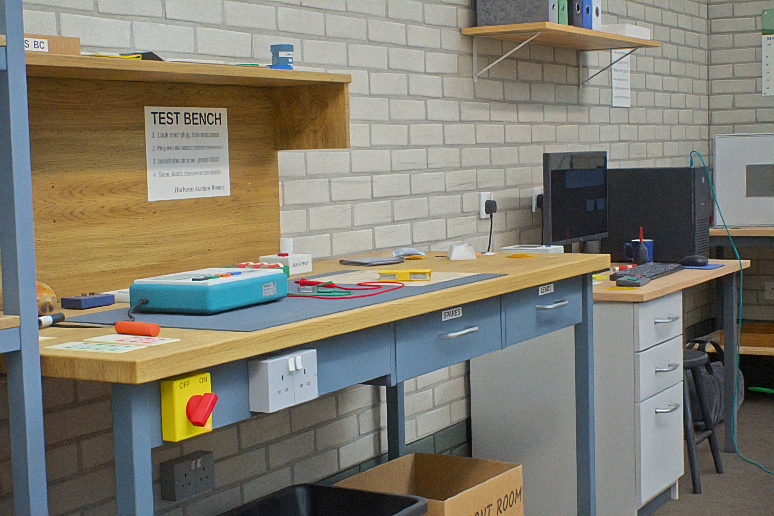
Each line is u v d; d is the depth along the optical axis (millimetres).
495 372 4283
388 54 3894
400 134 3963
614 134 5502
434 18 4131
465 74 4323
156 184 2969
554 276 3210
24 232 1902
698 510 4288
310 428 3572
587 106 5245
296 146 3324
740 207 5996
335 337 2448
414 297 2623
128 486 1974
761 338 5982
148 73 2659
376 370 2578
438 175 4171
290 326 2244
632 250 4912
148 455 1992
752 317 6600
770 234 5785
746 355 6633
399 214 3961
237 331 2185
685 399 4531
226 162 3189
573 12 4316
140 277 2929
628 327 4039
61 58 2391
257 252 3306
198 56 3132
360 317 2437
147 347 2035
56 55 2380
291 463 3497
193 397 2033
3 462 2624
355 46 3733
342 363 2470
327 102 3266
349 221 3724
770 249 6527
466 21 4321
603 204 4877
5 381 2623
